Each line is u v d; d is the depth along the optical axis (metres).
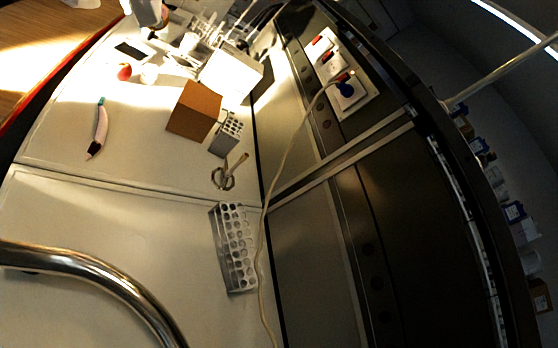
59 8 0.365
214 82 0.776
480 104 2.315
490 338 0.192
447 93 2.751
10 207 0.208
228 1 1.009
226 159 0.668
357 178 0.465
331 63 0.572
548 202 1.468
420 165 0.358
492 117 2.167
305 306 0.503
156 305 0.293
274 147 0.743
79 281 0.272
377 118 0.448
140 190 0.453
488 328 0.201
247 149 0.803
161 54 0.689
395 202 0.386
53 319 0.201
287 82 0.767
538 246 1.487
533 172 1.667
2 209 0.194
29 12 0.277
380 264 0.383
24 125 0.702
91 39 0.477
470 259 0.258
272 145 0.755
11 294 0.161
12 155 0.617
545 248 1.408
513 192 1.870
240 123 0.676
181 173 0.562
